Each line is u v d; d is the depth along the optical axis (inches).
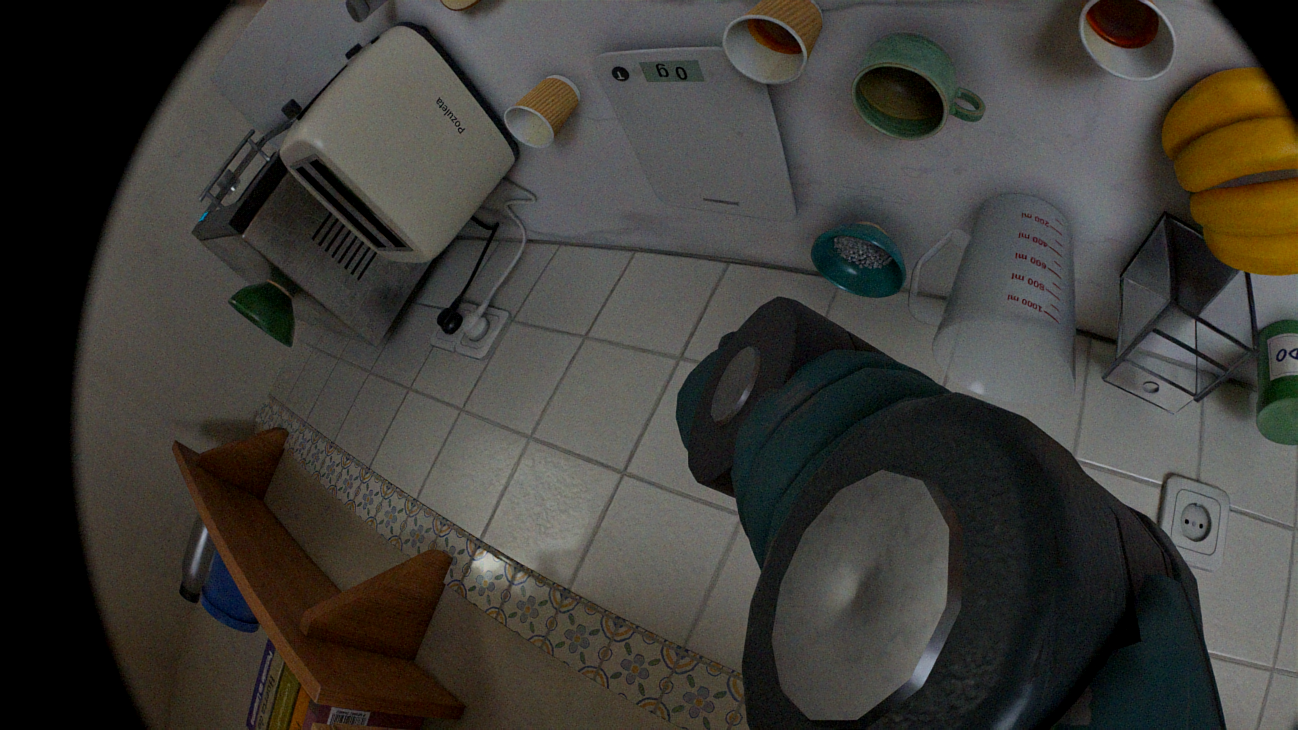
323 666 17.50
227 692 29.20
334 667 18.13
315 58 21.76
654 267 30.31
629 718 21.01
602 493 25.39
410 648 24.69
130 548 28.81
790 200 21.63
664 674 21.06
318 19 18.46
